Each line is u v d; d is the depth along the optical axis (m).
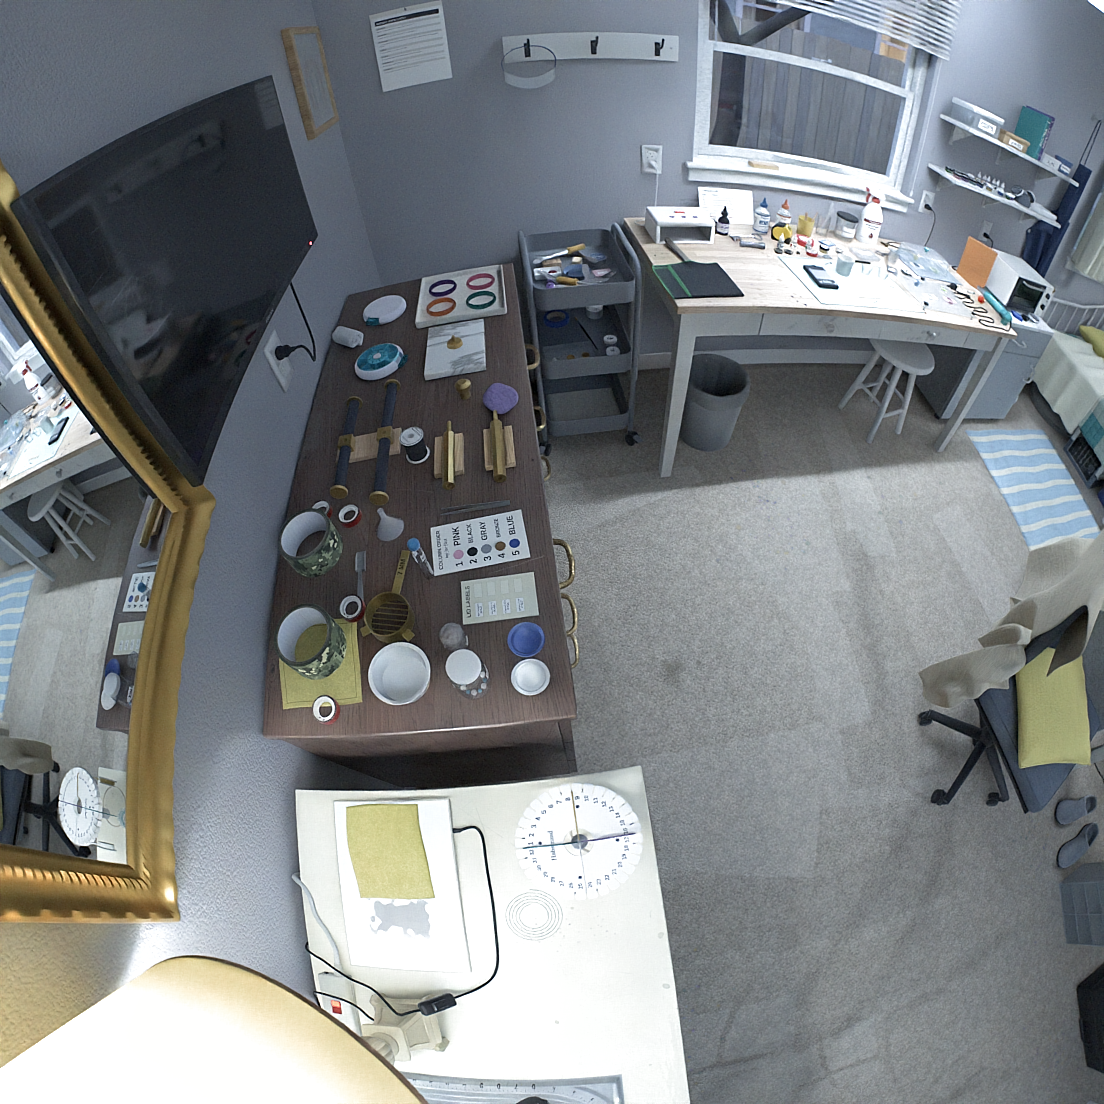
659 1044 0.467
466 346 1.071
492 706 0.690
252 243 0.630
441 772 1.052
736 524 1.789
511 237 1.625
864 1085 0.694
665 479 1.906
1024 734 0.834
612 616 1.638
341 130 1.137
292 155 0.723
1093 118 0.759
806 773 1.325
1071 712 0.808
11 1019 0.104
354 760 0.885
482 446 0.934
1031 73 0.727
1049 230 1.308
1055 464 1.886
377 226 1.489
